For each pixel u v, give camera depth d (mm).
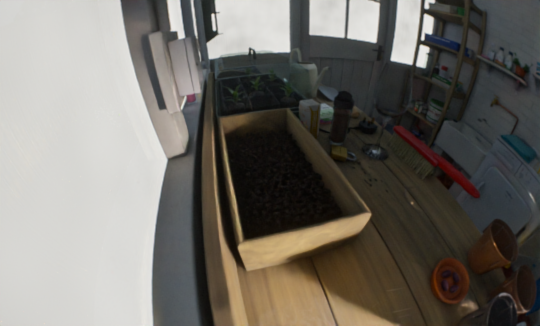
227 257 216
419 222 312
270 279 262
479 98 985
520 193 544
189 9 486
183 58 208
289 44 1177
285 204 296
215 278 170
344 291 242
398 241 290
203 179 265
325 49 1239
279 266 276
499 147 662
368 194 367
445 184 1416
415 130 1745
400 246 283
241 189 352
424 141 1598
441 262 232
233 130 458
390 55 1273
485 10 406
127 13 139
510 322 84
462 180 290
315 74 642
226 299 156
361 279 252
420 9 872
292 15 979
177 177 292
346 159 432
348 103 390
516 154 544
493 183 731
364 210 240
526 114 559
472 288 199
